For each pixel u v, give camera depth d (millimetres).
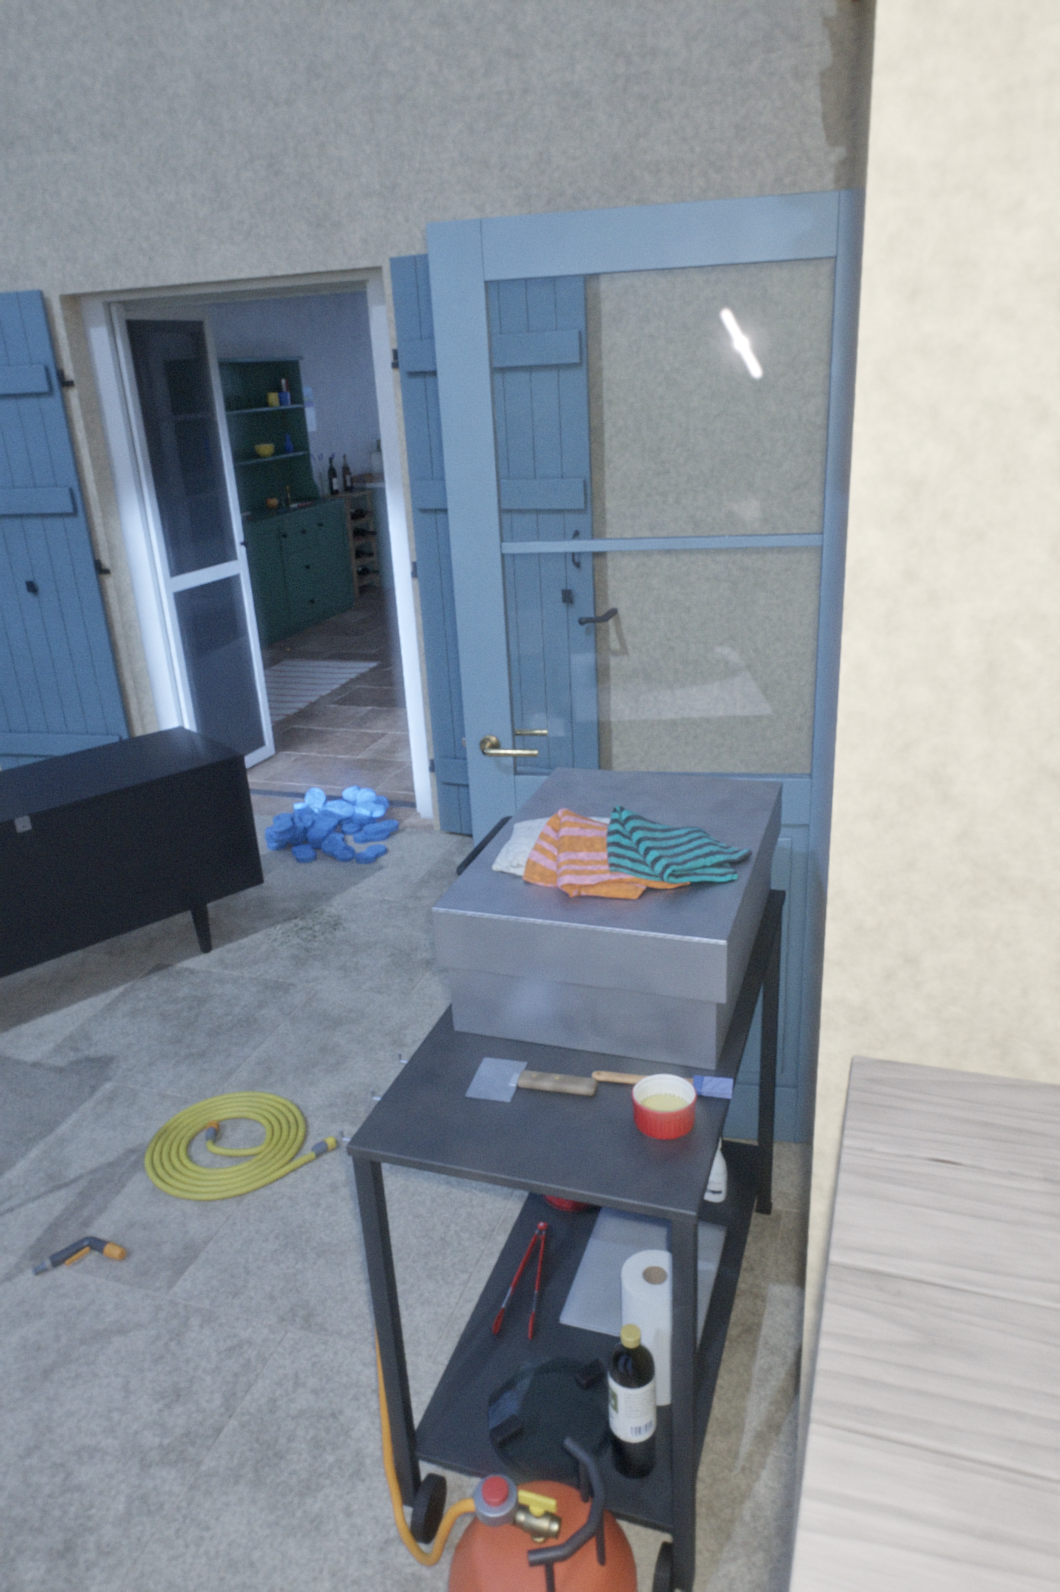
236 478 8130
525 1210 2283
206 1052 3189
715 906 1664
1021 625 814
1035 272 731
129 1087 3050
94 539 4651
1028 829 868
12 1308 2336
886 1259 730
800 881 2435
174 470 4796
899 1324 681
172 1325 2272
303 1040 3221
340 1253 2434
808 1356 1142
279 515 7947
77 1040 3283
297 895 4123
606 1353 1944
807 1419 1174
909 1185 793
